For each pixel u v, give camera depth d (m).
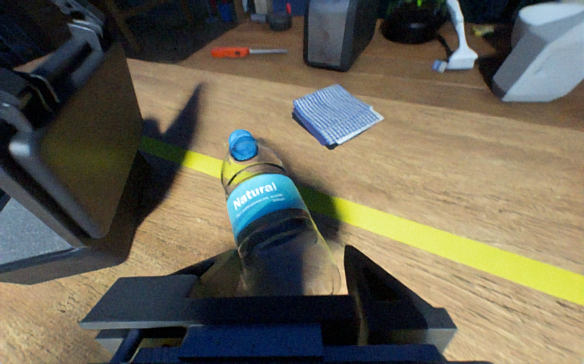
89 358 0.215
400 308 0.082
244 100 0.488
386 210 0.292
